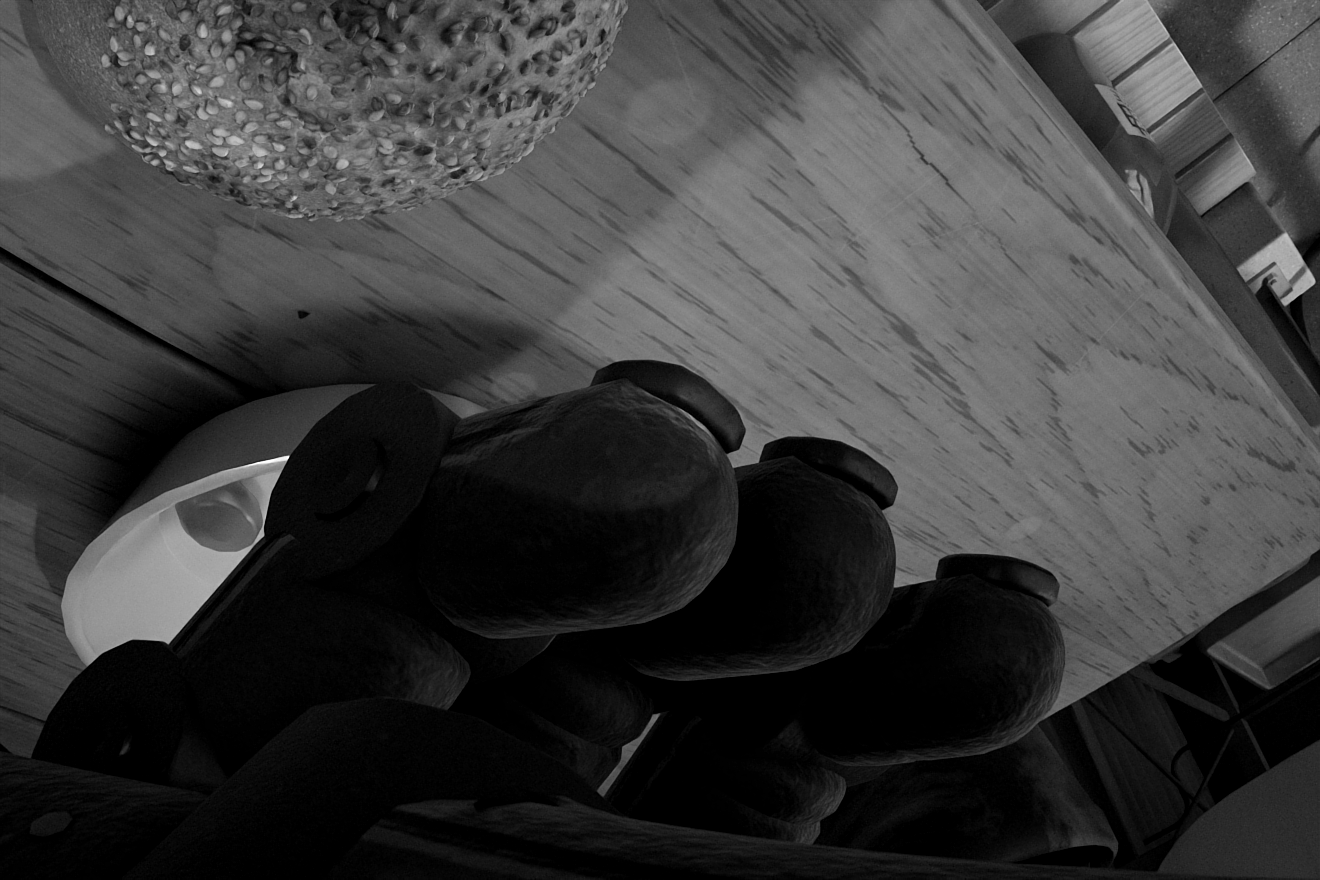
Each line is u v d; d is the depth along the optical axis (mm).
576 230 240
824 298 266
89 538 265
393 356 250
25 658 289
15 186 209
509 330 252
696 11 218
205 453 227
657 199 240
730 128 234
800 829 103
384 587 85
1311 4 1460
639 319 258
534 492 81
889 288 269
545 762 55
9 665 290
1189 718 2332
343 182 176
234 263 228
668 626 94
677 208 242
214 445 229
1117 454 332
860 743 100
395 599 86
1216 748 2264
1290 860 1128
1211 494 362
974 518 333
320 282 235
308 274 233
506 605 82
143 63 162
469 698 97
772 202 247
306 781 52
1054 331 292
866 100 237
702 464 82
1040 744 340
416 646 85
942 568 104
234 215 222
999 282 276
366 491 88
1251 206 1593
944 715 95
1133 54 1280
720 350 268
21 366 232
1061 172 260
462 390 259
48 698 301
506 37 169
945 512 328
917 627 99
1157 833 1698
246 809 51
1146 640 419
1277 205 1667
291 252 229
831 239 256
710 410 86
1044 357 297
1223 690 2140
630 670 100
